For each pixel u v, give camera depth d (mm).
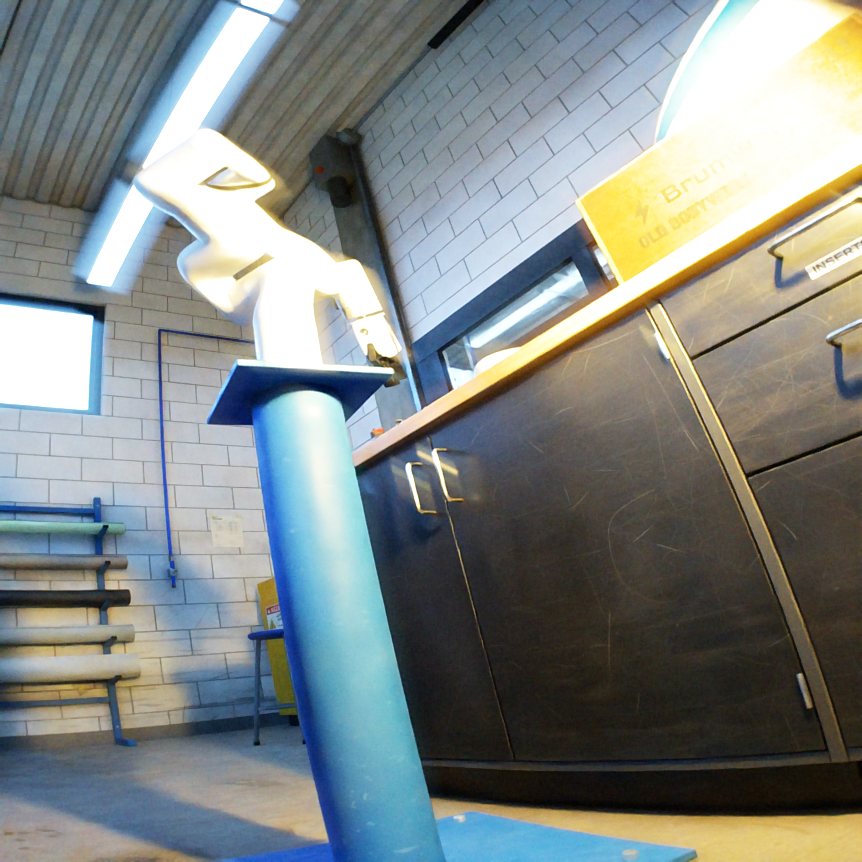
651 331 922
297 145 5024
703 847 637
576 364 1027
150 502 4314
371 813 684
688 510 845
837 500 692
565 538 1004
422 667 1236
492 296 3335
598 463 973
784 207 749
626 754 854
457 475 1223
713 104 954
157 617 3935
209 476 4653
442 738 1164
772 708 707
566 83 3120
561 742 948
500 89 3542
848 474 686
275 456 911
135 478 4342
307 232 5318
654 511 886
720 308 837
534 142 3278
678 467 865
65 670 3288
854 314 695
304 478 887
